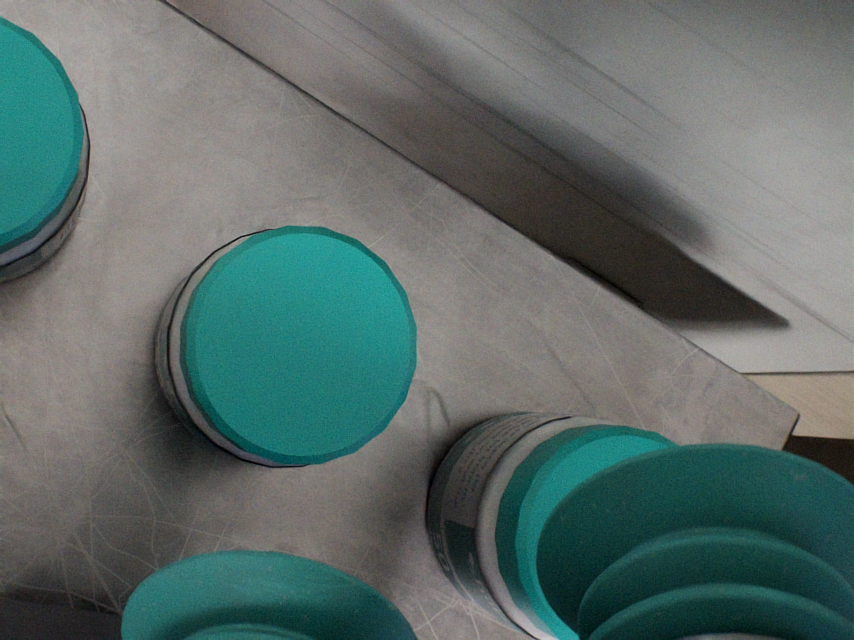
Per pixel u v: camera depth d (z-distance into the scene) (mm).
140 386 302
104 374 300
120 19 310
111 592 296
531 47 294
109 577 296
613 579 117
